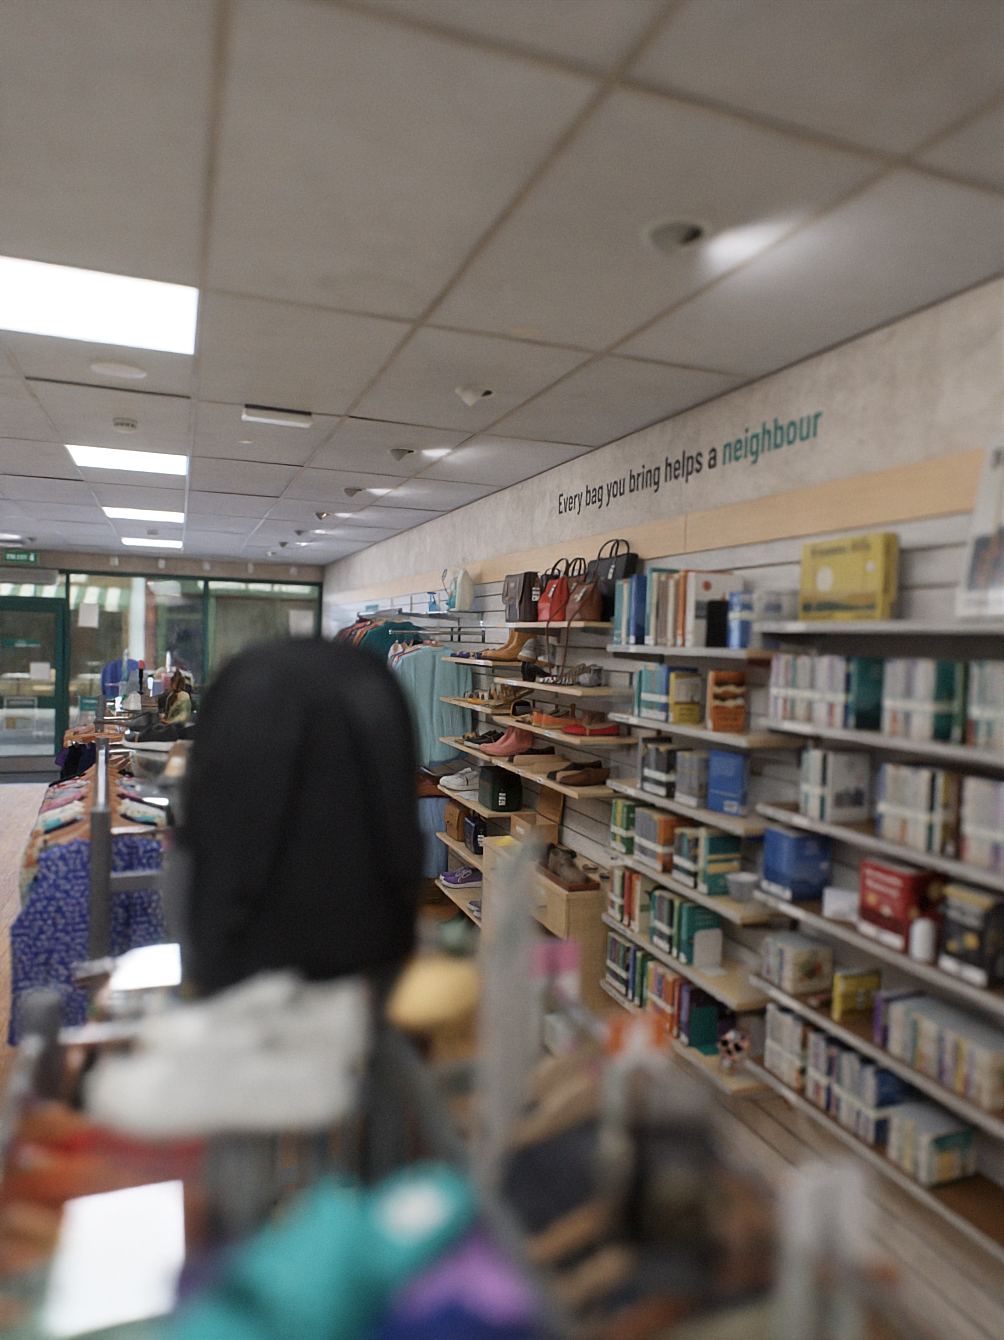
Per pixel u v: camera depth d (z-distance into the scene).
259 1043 0.919
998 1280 2.049
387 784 1.232
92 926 2.507
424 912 5.756
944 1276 2.191
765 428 2.935
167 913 1.222
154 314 2.518
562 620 3.921
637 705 3.269
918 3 1.224
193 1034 0.981
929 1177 2.019
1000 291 2.100
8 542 9.515
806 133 1.535
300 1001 1.037
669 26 1.290
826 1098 2.347
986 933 1.878
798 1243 0.812
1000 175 1.658
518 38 1.323
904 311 2.337
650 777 3.173
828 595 2.467
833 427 2.630
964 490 2.153
